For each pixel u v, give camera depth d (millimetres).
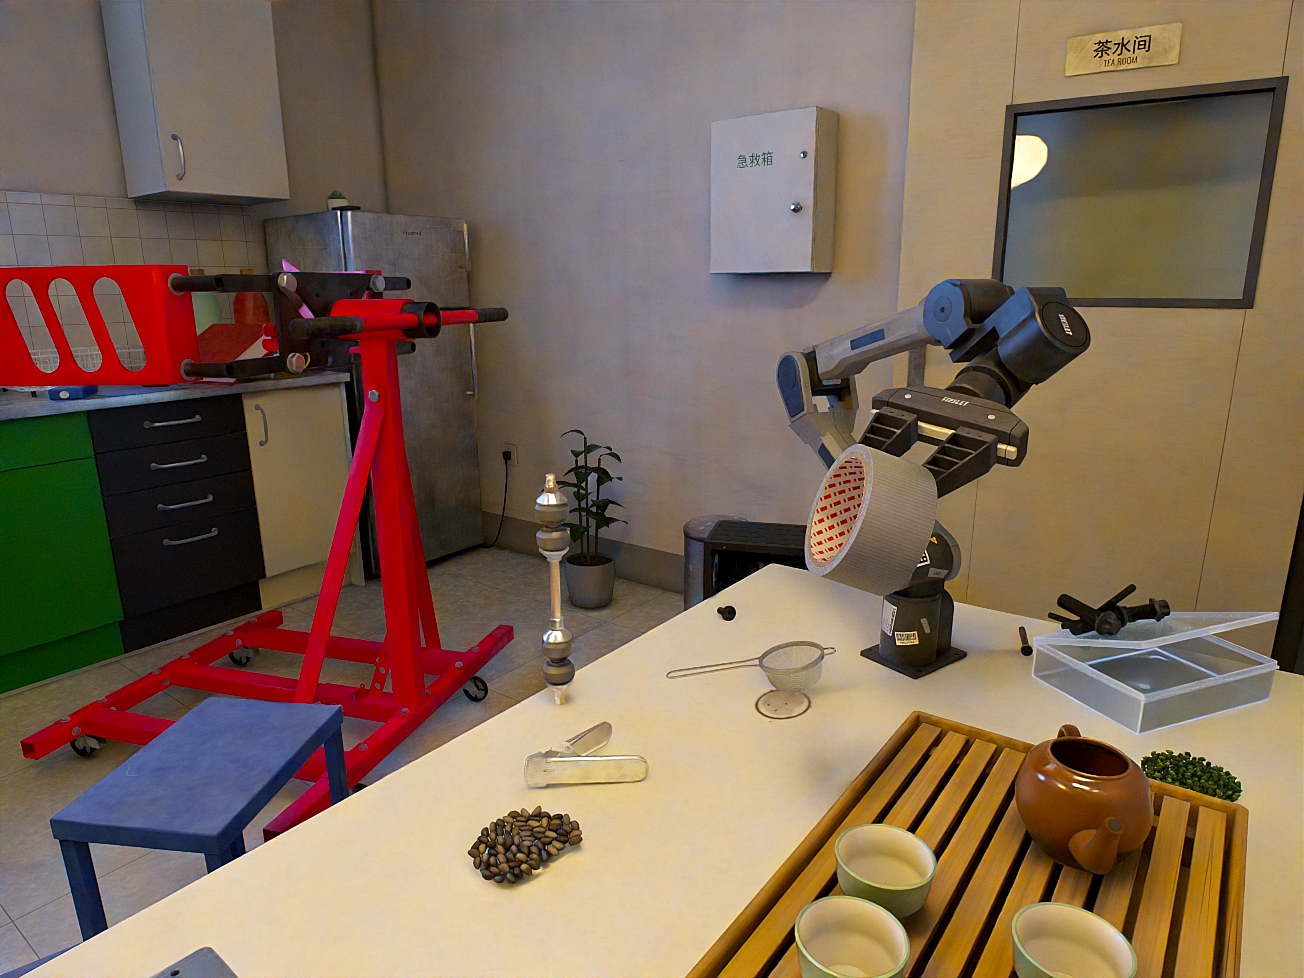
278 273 1684
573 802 697
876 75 2330
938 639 950
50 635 2414
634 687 898
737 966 476
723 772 738
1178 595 1926
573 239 3128
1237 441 1797
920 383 2146
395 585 1984
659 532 3173
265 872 613
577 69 2952
